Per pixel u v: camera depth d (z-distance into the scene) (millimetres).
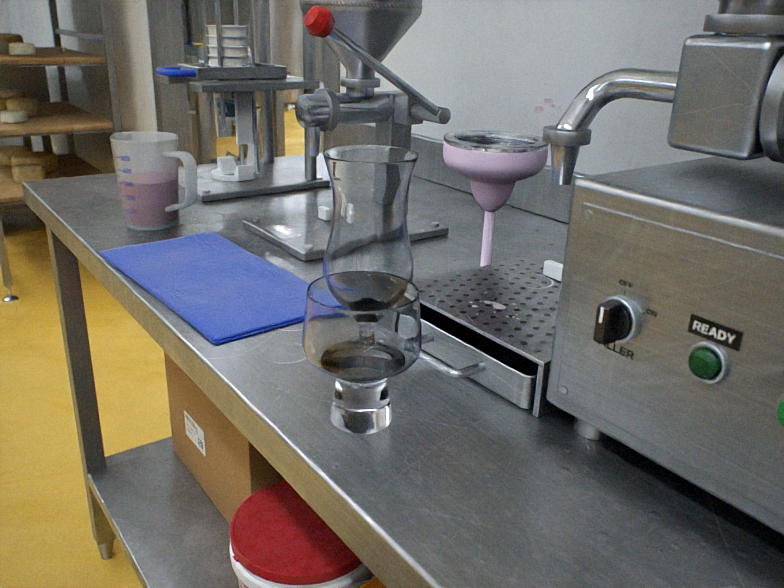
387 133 1037
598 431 546
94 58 2845
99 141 3543
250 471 1192
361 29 913
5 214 4094
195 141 4386
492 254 970
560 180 636
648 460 526
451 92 1387
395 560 436
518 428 562
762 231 395
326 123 970
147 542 1286
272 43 4057
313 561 991
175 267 878
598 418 518
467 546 435
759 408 413
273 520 1068
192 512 1366
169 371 1461
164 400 2216
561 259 959
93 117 3108
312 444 533
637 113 1064
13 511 1713
